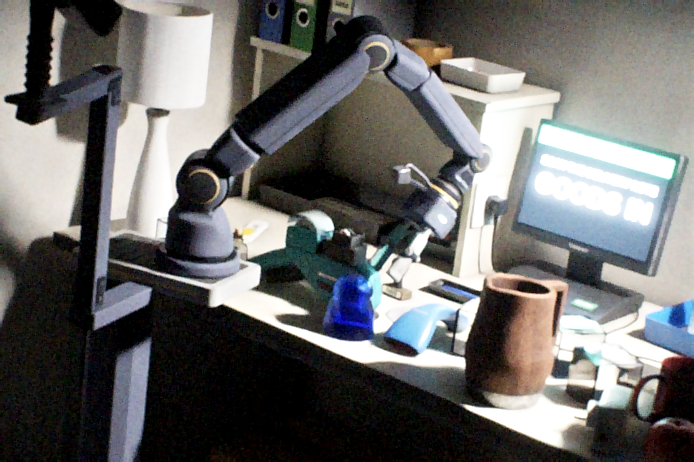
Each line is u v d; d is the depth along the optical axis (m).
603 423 2.198
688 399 2.272
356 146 3.271
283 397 3.453
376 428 3.376
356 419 3.410
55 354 3.020
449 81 2.898
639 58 2.830
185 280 2.417
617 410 2.188
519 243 2.998
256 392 3.515
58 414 3.071
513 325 2.275
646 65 2.823
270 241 2.960
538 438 2.234
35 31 1.950
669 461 2.121
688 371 2.341
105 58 2.903
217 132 3.184
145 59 2.743
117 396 2.562
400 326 2.488
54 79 2.827
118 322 2.523
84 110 2.901
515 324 2.275
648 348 2.643
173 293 2.426
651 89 2.824
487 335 2.291
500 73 2.929
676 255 2.840
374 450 3.161
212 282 2.420
